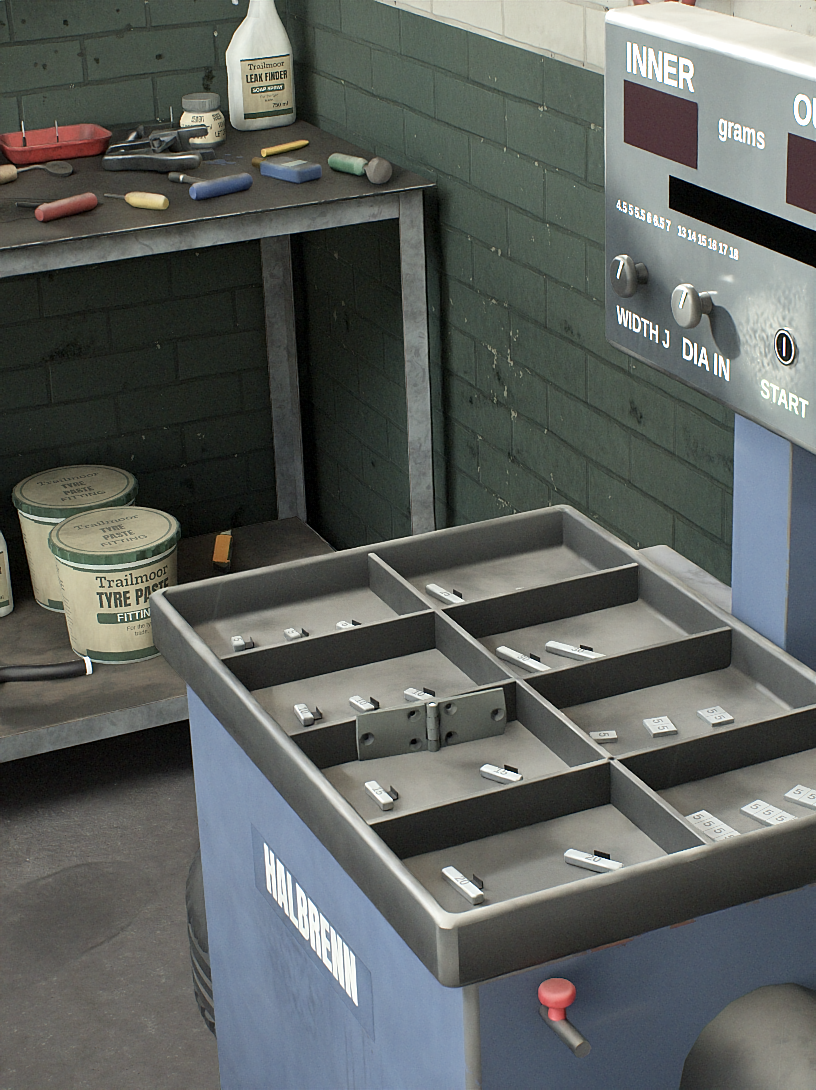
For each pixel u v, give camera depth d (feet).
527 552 6.499
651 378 9.063
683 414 8.879
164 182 10.616
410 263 10.522
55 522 11.528
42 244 9.683
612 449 9.498
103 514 11.381
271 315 12.435
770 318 5.281
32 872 10.480
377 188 10.341
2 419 12.113
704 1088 4.852
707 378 5.605
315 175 10.520
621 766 5.069
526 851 4.954
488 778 5.267
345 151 11.081
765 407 5.379
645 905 4.663
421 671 5.817
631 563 6.171
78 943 9.900
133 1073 8.996
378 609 6.189
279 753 5.232
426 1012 4.838
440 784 5.253
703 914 4.745
